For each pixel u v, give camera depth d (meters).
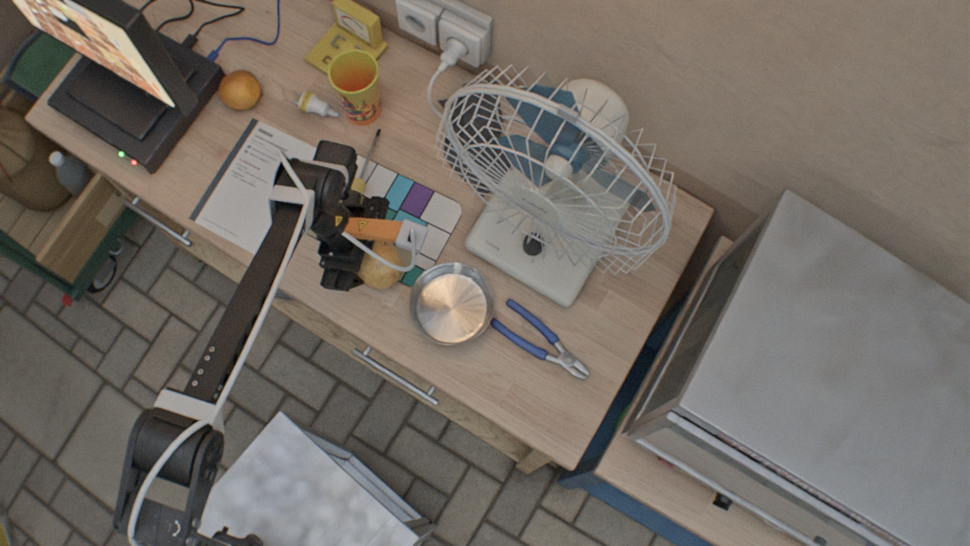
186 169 1.309
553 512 2.022
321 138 1.321
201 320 2.165
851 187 1.014
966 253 0.972
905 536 0.835
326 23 1.385
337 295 1.246
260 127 1.328
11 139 1.786
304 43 1.374
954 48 0.707
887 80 0.805
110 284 2.194
